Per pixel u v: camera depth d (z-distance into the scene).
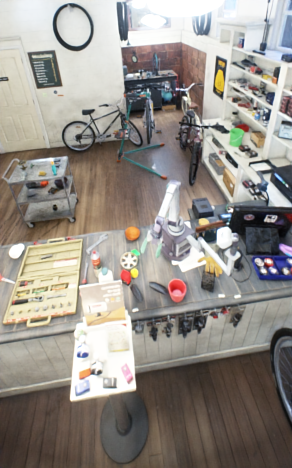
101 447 1.594
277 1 2.767
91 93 4.704
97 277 1.706
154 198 3.603
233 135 3.128
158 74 6.256
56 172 2.942
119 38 4.416
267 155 2.839
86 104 4.797
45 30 4.103
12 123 4.820
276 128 2.710
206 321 1.655
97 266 1.650
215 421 1.659
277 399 1.730
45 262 1.828
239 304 1.516
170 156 4.559
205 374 1.871
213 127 3.523
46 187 3.263
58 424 1.696
